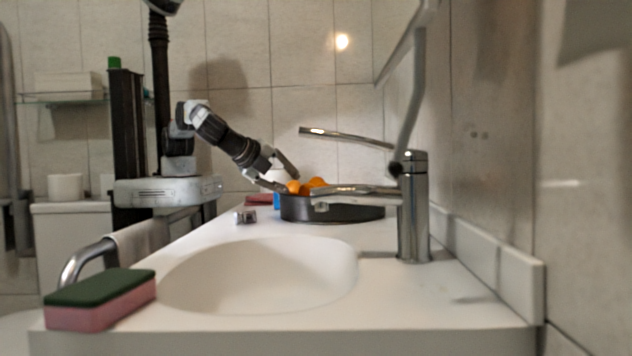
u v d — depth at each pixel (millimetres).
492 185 450
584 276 285
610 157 255
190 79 1482
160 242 1076
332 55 1450
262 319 374
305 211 834
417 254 533
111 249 861
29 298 1568
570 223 300
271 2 1449
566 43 186
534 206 355
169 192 1039
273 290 724
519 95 378
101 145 1515
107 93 1503
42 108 1518
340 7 1437
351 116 1459
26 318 1186
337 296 674
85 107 1512
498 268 404
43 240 1360
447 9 608
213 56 1472
